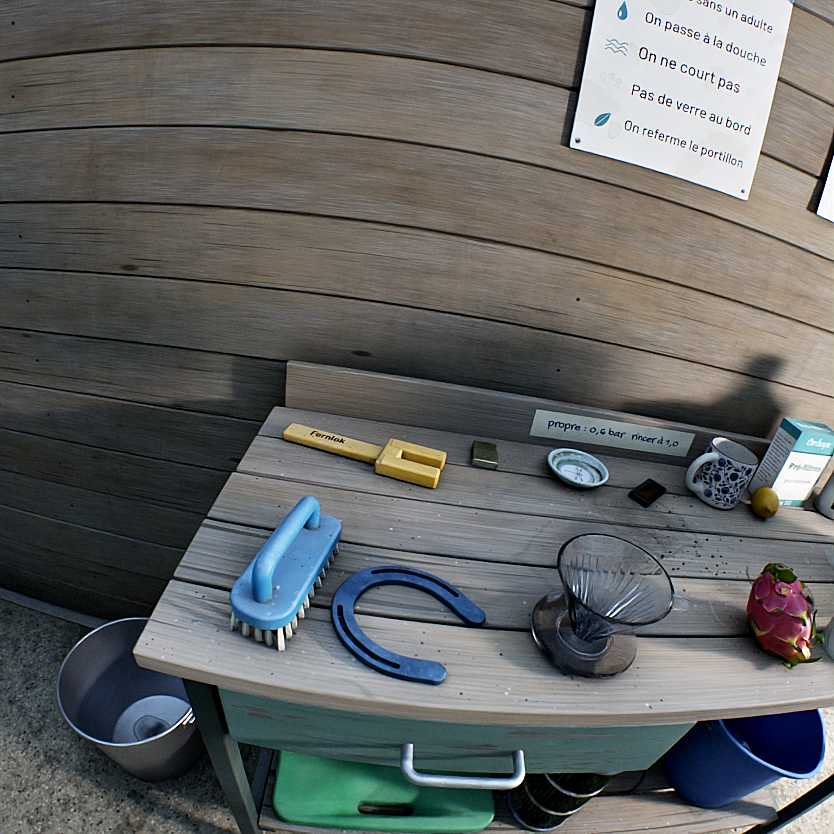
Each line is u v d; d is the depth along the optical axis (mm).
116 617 1160
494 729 392
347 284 718
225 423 844
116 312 745
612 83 551
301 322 749
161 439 866
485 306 727
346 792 723
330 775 746
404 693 377
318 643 408
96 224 671
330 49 554
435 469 643
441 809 716
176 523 970
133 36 531
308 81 574
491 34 535
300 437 677
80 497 954
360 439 724
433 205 656
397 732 399
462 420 779
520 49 543
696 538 620
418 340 758
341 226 676
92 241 685
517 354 762
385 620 444
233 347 773
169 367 794
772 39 488
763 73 515
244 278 716
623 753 425
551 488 683
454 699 377
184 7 515
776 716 782
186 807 822
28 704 912
